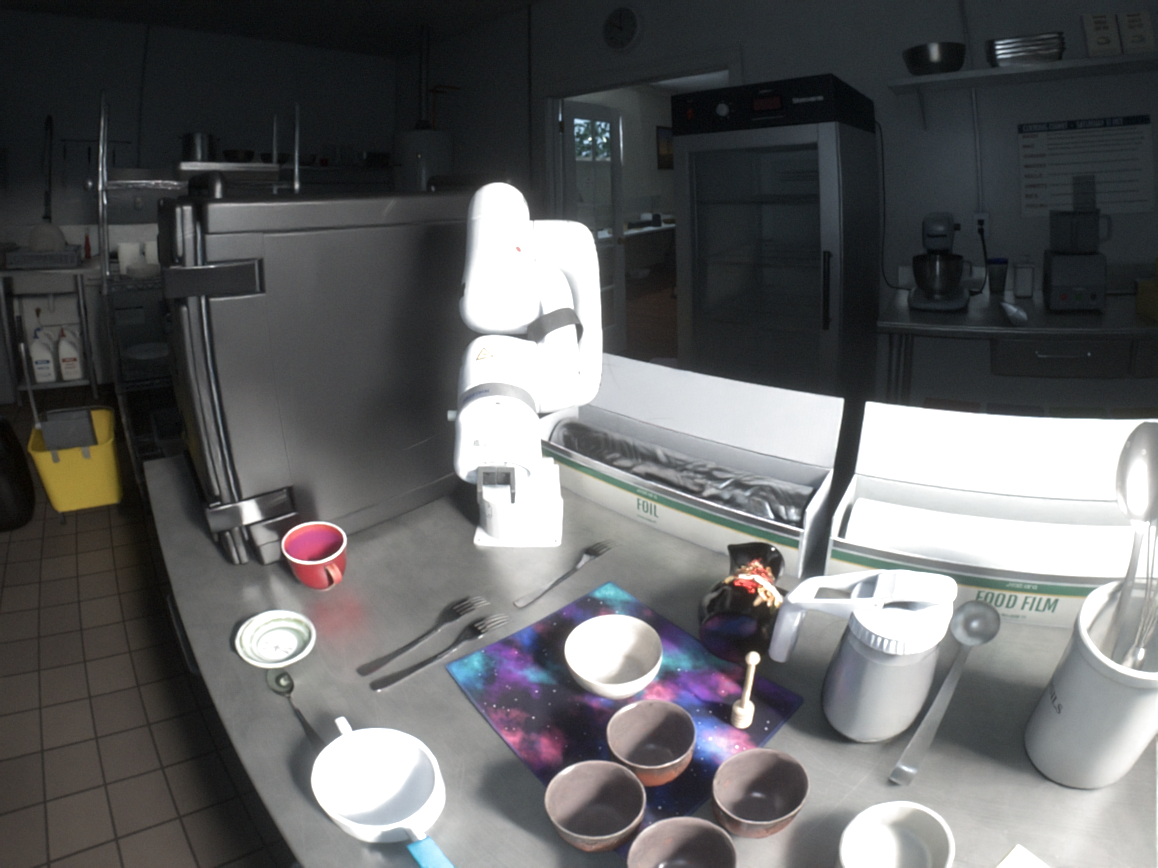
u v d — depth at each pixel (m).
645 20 3.078
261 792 0.173
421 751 0.248
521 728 0.308
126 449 1.825
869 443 0.591
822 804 0.194
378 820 0.179
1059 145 1.667
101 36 2.923
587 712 0.331
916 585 0.288
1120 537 0.309
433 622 0.453
